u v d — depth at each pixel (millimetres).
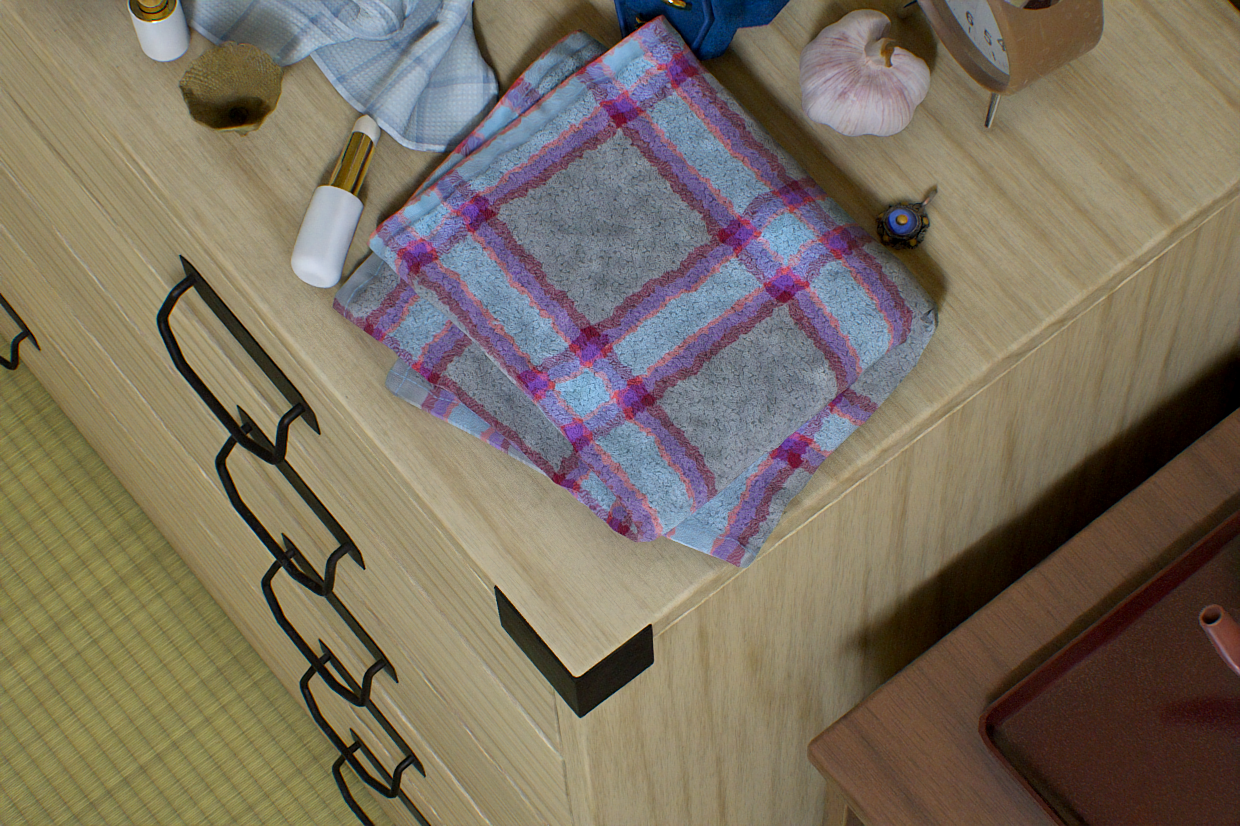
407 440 1305
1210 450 1445
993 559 1573
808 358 1275
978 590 1602
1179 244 1360
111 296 1716
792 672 1478
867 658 1555
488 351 1295
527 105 1335
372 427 1308
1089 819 1370
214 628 2254
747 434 1266
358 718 1980
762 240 1295
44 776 2212
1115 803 1372
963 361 1313
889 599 1495
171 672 2241
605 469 1268
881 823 1376
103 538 2286
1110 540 1428
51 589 2270
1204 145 1352
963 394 1315
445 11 1364
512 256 1305
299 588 1830
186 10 1393
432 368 1301
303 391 1373
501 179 1318
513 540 1285
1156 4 1382
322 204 1327
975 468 1418
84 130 1428
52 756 2218
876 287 1286
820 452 1283
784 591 1363
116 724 2226
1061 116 1360
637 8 1351
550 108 1326
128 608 2263
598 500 1275
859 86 1326
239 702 2231
